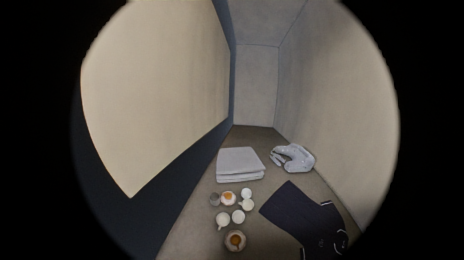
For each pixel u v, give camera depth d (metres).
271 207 0.487
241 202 0.513
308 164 0.782
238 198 0.586
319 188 0.549
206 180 0.750
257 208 0.496
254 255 0.193
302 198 0.505
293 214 0.397
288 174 0.817
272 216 0.417
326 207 0.348
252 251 0.217
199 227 0.340
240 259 0.177
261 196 0.597
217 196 0.562
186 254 0.165
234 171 0.711
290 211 0.426
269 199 0.559
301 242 0.198
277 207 0.480
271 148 1.424
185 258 0.142
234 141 1.673
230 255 0.199
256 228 0.353
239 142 1.637
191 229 0.316
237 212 0.446
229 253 0.209
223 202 0.532
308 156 0.883
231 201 0.552
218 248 0.233
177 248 0.181
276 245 0.228
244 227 0.365
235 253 0.210
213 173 0.852
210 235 0.303
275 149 1.296
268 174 0.848
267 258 0.166
